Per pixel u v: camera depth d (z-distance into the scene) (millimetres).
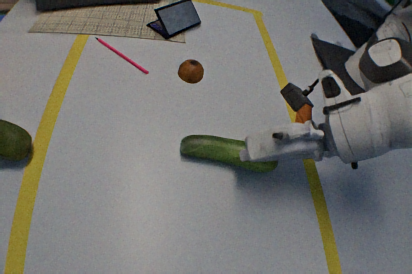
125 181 358
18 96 379
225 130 459
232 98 509
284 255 356
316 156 323
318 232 392
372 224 429
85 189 333
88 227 306
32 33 470
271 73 593
